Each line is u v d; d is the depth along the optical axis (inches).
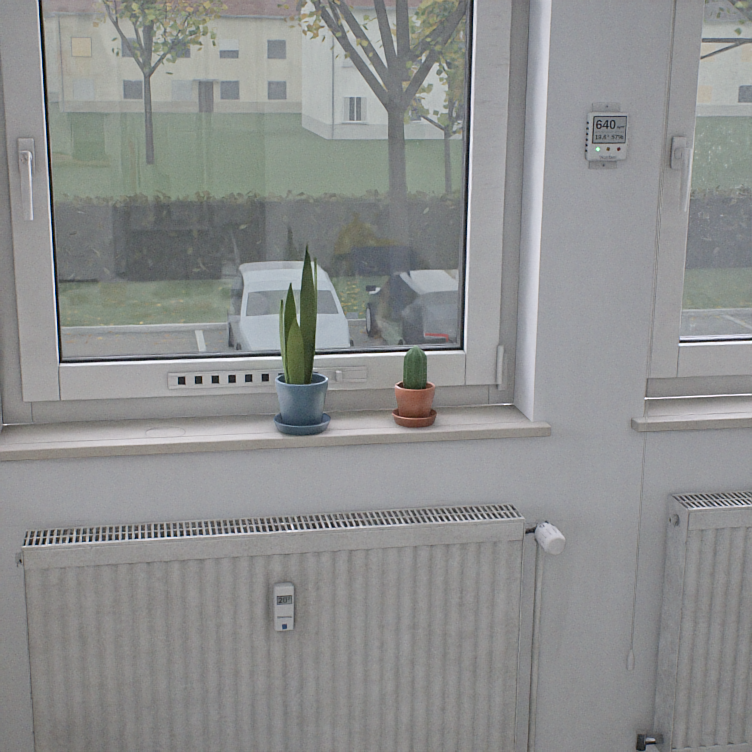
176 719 101.55
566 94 100.12
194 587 98.95
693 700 109.81
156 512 102.76
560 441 107.52
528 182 105.29
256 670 101.86
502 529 102.35
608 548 110.88
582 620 112.21
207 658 100.77
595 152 100.62
